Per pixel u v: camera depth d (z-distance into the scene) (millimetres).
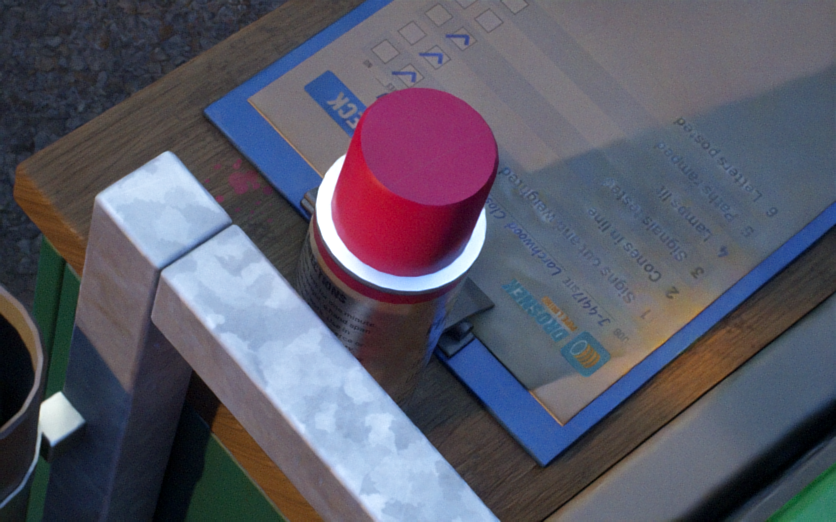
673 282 1112
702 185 1142
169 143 1100
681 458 1007
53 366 1179
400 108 888
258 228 1088
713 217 1134
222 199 1091
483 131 890
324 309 944
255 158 1101
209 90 1119
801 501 910
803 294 1131
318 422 891
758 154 1157
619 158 1140
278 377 897
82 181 1082
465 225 892
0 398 1079
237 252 919
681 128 1155
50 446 1051
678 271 1116
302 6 1152
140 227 916
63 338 1148
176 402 1054
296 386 897
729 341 1110
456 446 1056
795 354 1042
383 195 871
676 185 1139
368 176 873
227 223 926
